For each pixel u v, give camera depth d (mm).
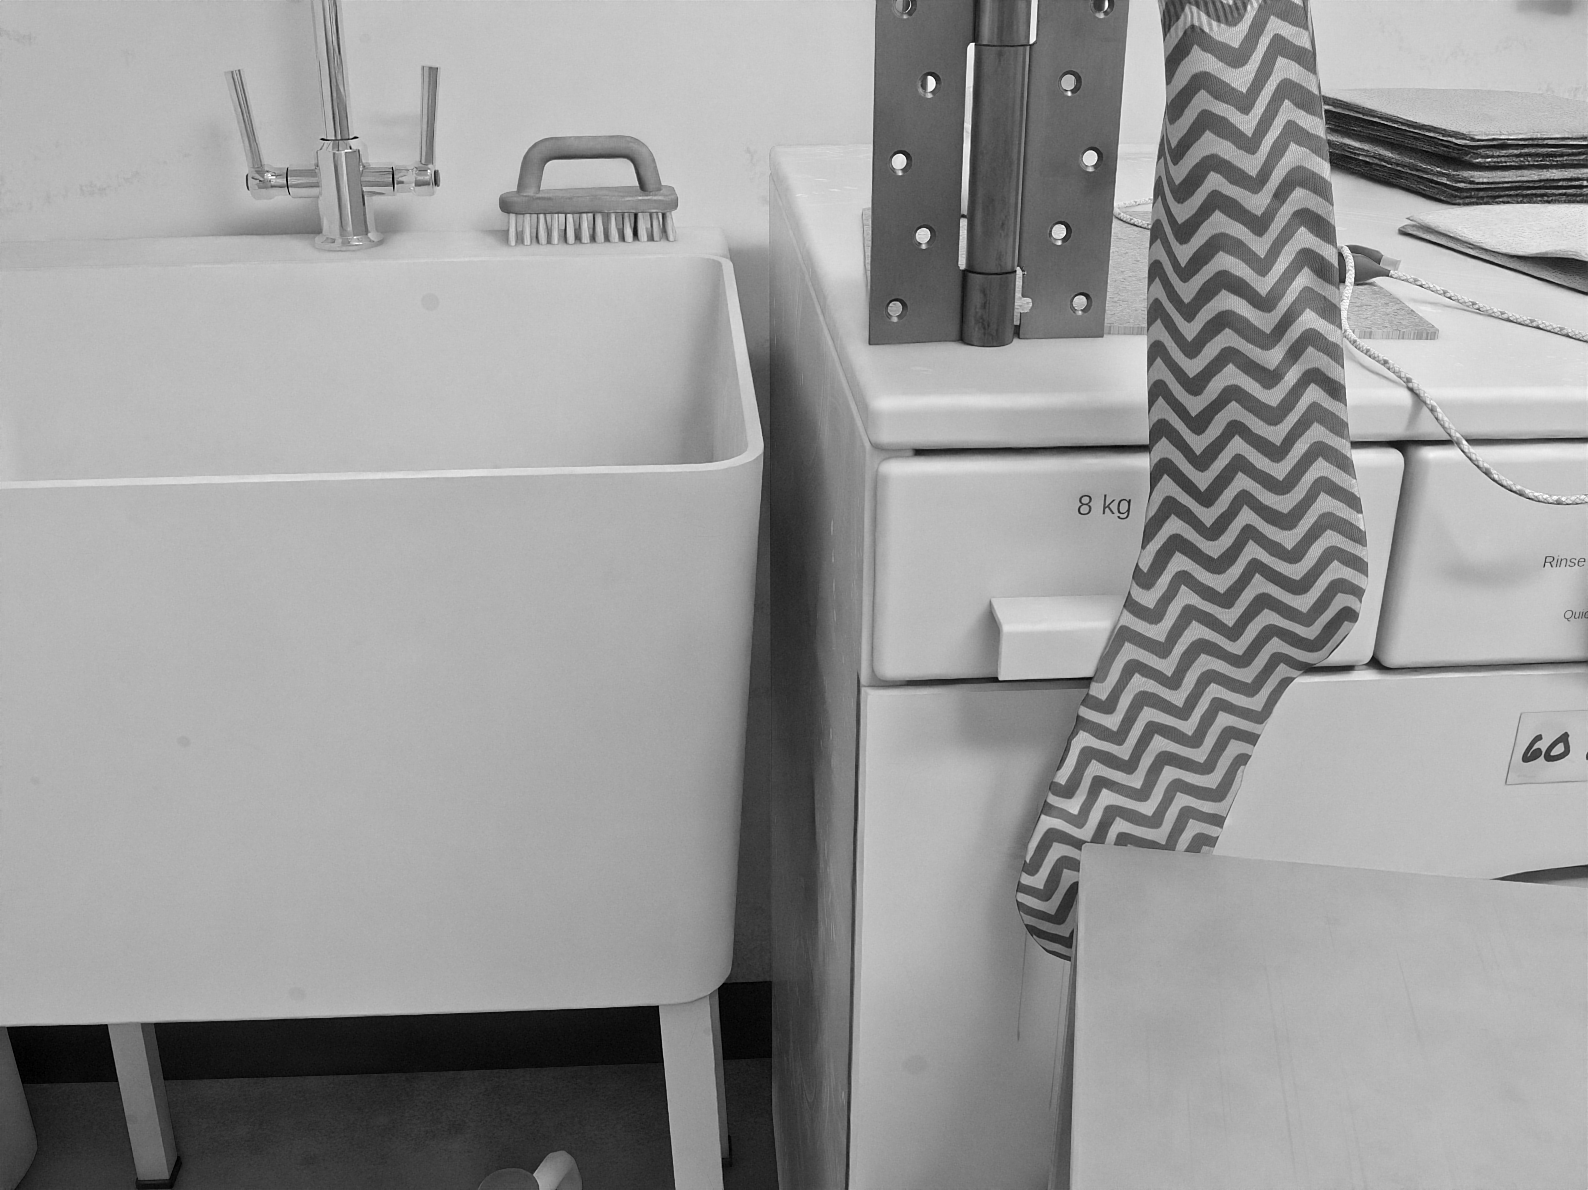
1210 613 596
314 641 788
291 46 1228
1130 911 588
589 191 1238
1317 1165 469
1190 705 616
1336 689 666
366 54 1235
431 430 1232
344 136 1197
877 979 710
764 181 1300
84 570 761
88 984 878
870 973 708
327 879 856
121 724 802
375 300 1193
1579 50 1303
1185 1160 471
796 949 1120
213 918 863
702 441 1244
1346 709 670
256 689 798
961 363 642
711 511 773
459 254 1203
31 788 816
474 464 1245
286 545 763
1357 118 1098
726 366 1055
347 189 1203
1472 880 605
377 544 766
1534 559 643
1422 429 618
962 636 637
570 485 760
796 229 937
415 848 851
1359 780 686
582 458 1250
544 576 781
